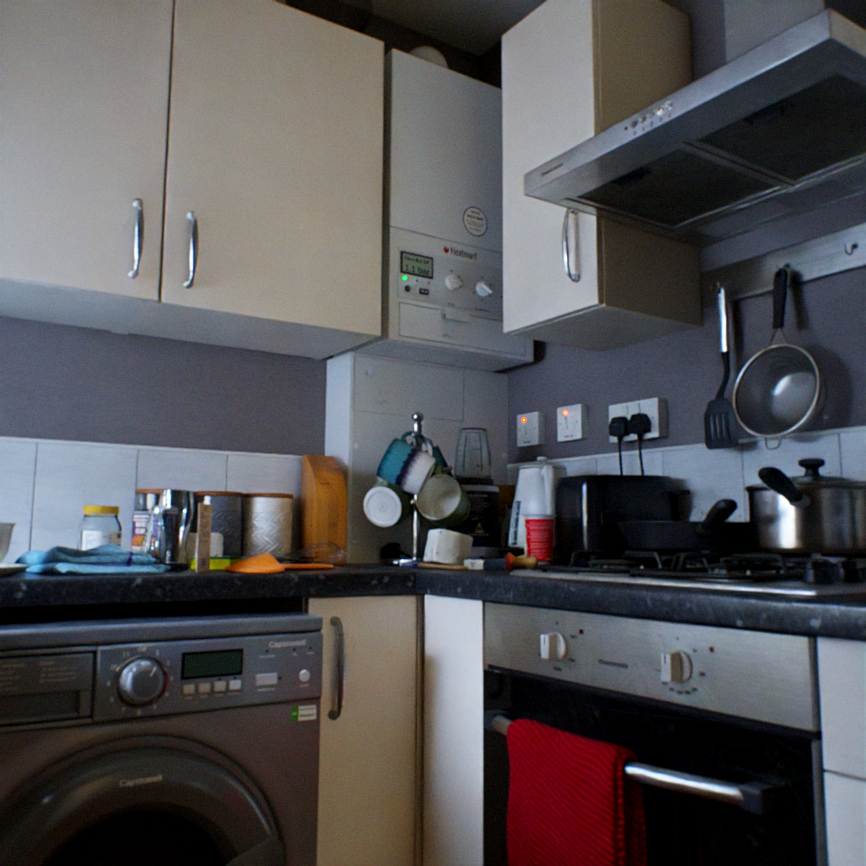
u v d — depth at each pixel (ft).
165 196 5.508
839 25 3.515
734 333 5.705
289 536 6.428
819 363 5.169
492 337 6.961
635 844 3.478
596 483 5.476
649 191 5.071
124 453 6.163
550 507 5.933
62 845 3.630
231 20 5.879
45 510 5.829
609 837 3.421
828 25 3.475
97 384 6.134
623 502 5.531
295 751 4.388
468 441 7.406
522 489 6.293
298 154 6.060
